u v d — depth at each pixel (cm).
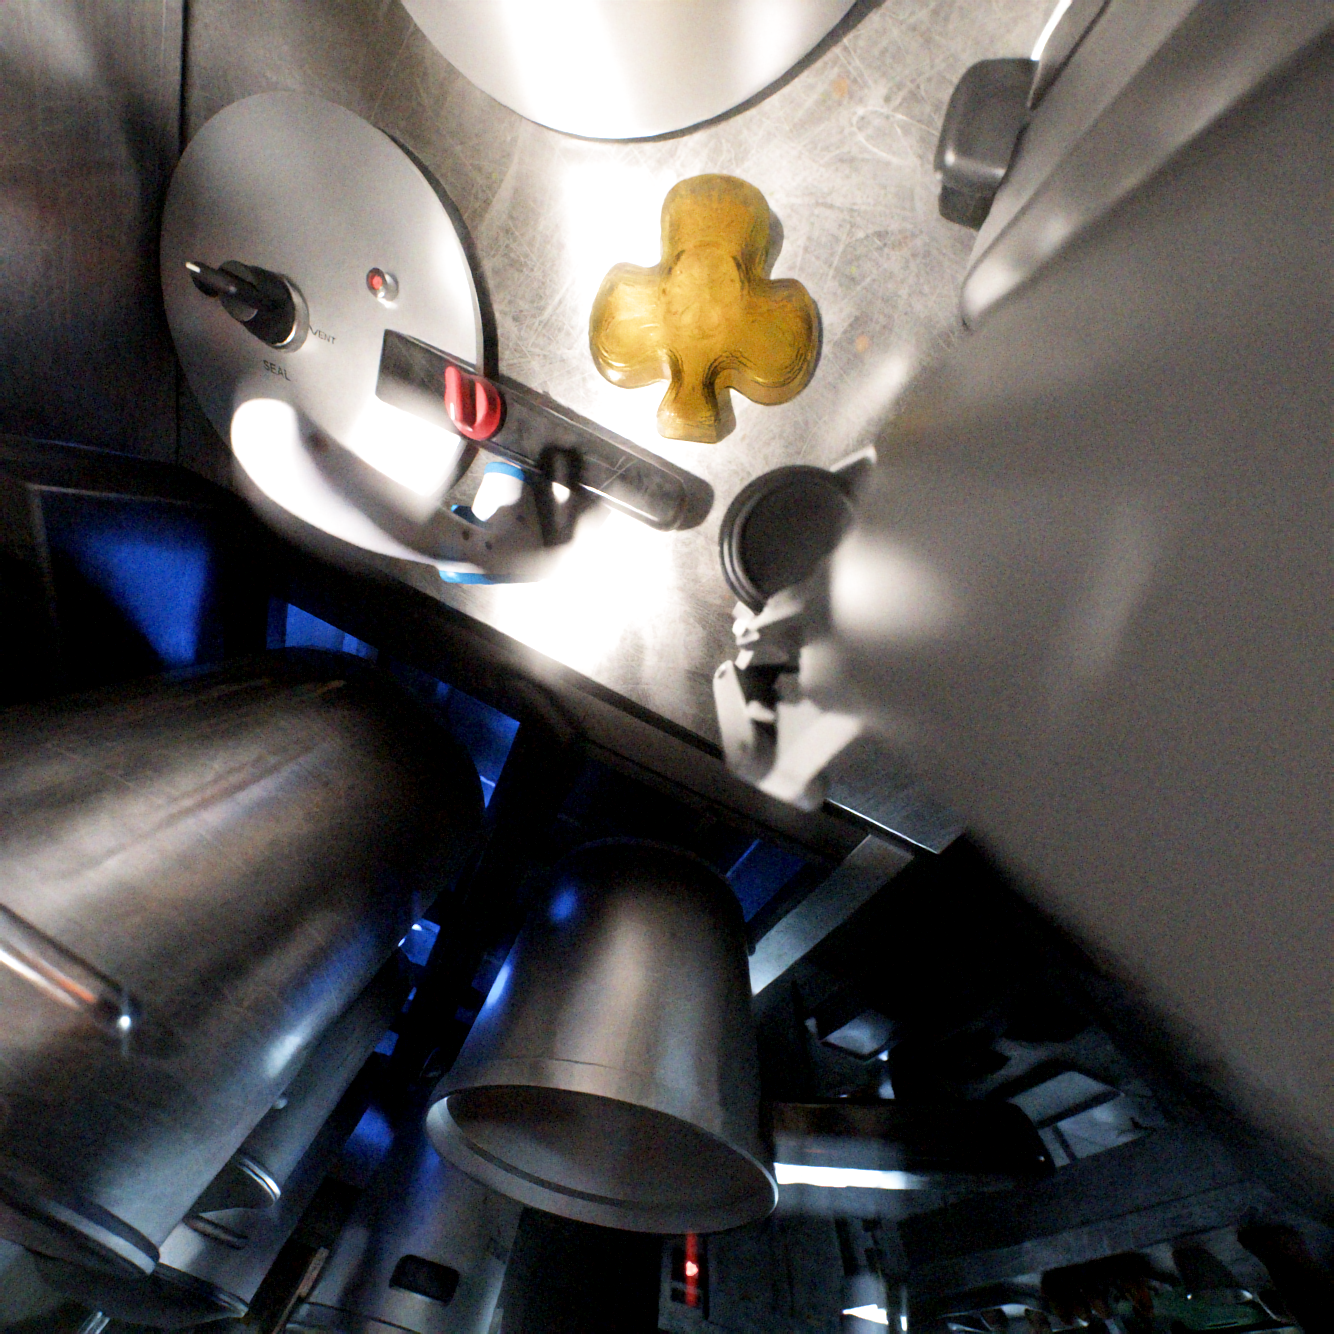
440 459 21.6
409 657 29.9
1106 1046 101.8
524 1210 154.8
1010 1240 88.6
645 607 25.2
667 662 26.5
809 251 17.8
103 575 22.5
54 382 18.5
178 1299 33.4
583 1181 24.5
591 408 21.3
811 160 16.5
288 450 9.3
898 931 155.8
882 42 14.9
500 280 19.4
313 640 41.2
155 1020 12.1
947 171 13.8
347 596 28.8
